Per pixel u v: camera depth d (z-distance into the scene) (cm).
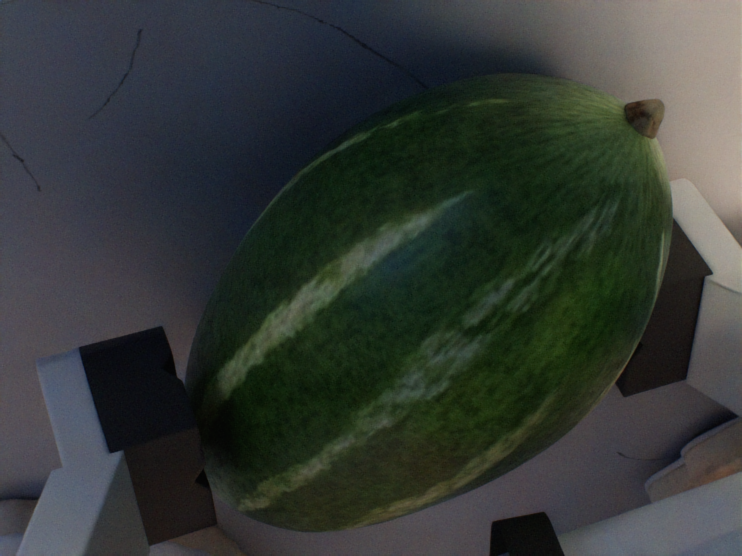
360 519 16.5
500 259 13.6
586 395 14.8
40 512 14.5
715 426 24.4
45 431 20.6
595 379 14.7
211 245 18.0
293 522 17.1
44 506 14.5
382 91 16.4
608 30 16.3
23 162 16.1
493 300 13.7
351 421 14.8
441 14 15.6
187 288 18.6
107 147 16.2
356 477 15.5
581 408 15.0
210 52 15.4
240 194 17.3
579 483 25.1
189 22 15.0
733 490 13.4
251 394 15.6
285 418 15.3
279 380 15.1
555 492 25.2
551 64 16.5
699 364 17.4
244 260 15.8
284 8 15.1
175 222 17.5
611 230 13.7
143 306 18.7
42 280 17.9
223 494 17.5
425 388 14.2
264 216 15.8
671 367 17.5
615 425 23.7
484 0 15.5
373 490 15.6
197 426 15.3
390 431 14.7
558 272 13.7
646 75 17.0
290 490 16.1
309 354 14.7
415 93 16.5
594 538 13.1
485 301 13.7
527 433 14.8
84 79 15.3
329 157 15.0
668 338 17.1
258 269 15.4
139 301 18.6
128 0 14.6
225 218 17.6
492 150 13.7
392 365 14.2
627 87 17.1
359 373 14.4
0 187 16.4
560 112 13.8
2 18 14.4
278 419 15.4
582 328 14.0
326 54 15.7
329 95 16.3
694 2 16.1
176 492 15.9
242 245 16.1
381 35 15.7
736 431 23.7
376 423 14.6
